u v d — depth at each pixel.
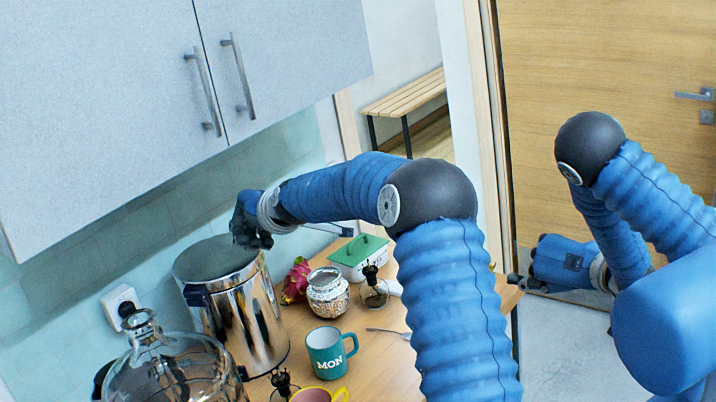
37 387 1.183
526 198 2.725
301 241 1.787
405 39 4.889
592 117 0.824
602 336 2.582
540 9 2.269
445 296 0.595
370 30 4.534
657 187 0.780
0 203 0.798
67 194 0.888
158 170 1.017
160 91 0.993
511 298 1.487
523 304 2.901
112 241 1.301
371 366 1.350
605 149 0.803
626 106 2.229
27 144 0.820
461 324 0.580
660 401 0.710
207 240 1.405
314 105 1.748
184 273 1.284
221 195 1.529
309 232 1.807
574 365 2.461
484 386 0.559
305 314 1.571
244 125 1.151
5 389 1.123
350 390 1.290
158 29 0.966
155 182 1.016
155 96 0.987
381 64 4.702
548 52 2.336
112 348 1.334
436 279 0.601
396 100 4.626
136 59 0.945
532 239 2.806
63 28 0.831
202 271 1.277
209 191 1.497
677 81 2.049
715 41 1.884
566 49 2.281
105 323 1.312
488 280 0.617
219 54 1.076
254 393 1.326
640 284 0.522
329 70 1.308
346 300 1.509
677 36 1.972
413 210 0.634
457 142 2.842
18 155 0.811
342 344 1.316
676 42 1.984
